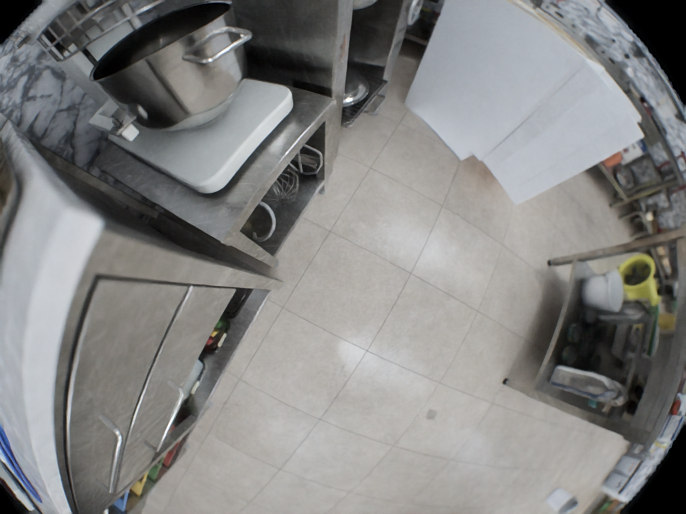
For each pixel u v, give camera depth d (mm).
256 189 435
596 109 285
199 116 288
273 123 422
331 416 878
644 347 406
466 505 745
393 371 910
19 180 80
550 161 592
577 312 725
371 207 1018
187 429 624
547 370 688
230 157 381
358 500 789
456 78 711
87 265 114
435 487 792
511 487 746
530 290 962
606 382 385
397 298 959
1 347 59
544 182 673
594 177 1107
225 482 800
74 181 339
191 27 231
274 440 855
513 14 264
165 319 251
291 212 856
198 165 378
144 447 313
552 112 453
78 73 179
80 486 101
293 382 903
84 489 108
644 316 408
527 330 930
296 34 325
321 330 938
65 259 85
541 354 907
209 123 370
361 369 913
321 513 770
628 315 499
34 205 75
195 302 310
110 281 143
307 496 795
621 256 1000
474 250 992
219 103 288
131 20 161
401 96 1137
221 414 872
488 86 612
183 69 193
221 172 380
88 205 150
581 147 429
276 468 827
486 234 1005
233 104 402
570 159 501
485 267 979
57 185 90
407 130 1092
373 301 956
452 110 873
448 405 880
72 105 294
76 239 88
